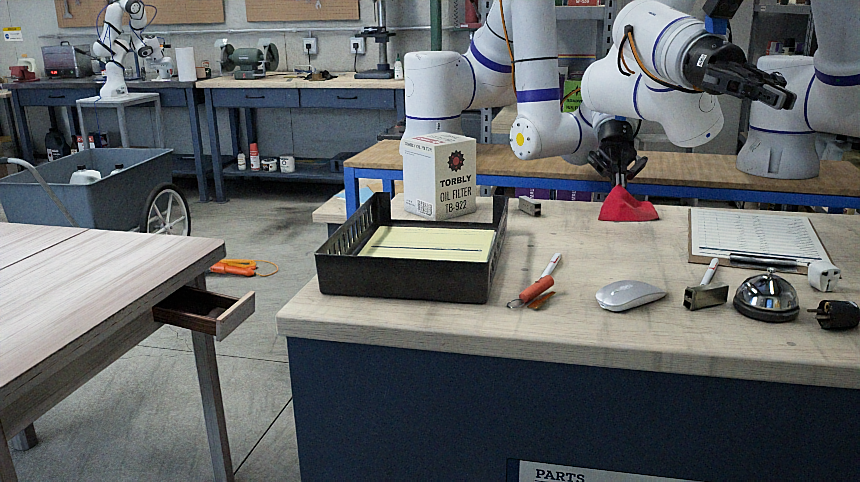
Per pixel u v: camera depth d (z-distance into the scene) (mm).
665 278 1032
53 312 1424
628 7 1101
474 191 1359
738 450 877
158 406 2479
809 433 847
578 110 1588
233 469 2134
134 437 2297
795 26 4394
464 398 946
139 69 5111
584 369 890
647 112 1170
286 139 5501
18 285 1569
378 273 966
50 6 5594
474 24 4551
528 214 1356
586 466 938
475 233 1229
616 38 1119
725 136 4725
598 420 910
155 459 2183
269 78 4855
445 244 1177
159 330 3072
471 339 879
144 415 2424
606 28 2184
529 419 934
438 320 911
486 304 956
